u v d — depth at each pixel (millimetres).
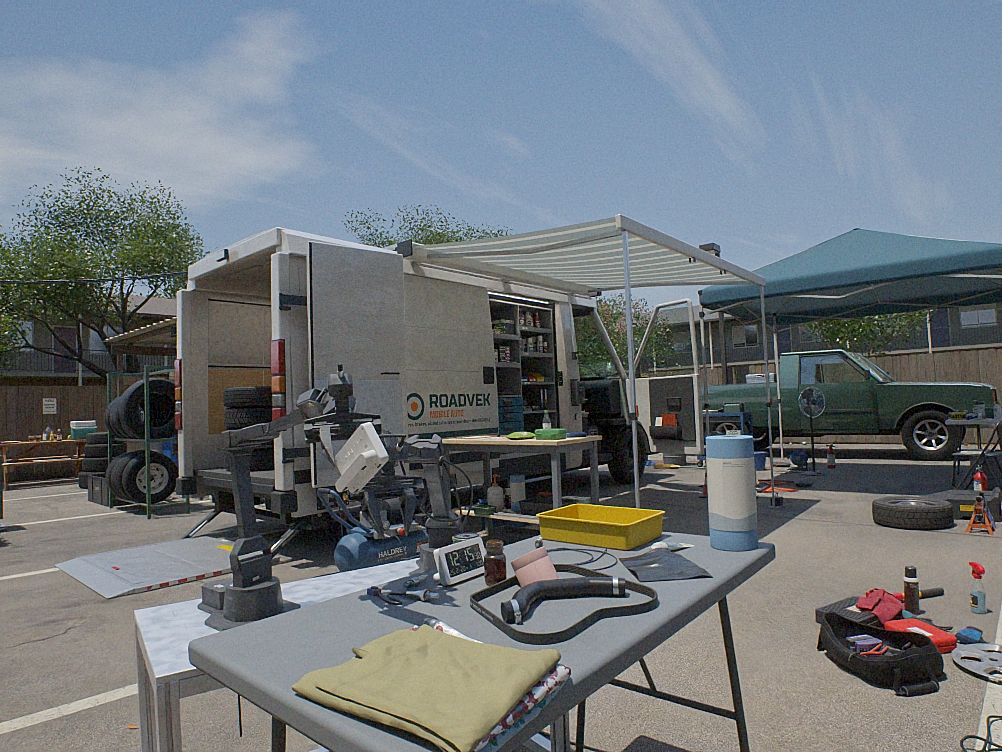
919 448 9032
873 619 2746
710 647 2672
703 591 1188
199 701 2307
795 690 2224
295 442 4384
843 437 12560
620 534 1537
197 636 1302
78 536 5632
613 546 1551
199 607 1486
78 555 4839
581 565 1415
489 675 783
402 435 1130
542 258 5287
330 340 4473
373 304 4725
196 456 5597
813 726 1965
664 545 1478
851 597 3005
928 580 3402
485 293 6086
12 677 2509
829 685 2243
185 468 5455
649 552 1448
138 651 1449
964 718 1929
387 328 4793
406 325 5210
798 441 13149
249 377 6029
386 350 4776
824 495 6466
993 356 10880
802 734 1922
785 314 9300
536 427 7215
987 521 4378
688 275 5932
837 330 13951
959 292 7841
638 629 1000
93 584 3928
